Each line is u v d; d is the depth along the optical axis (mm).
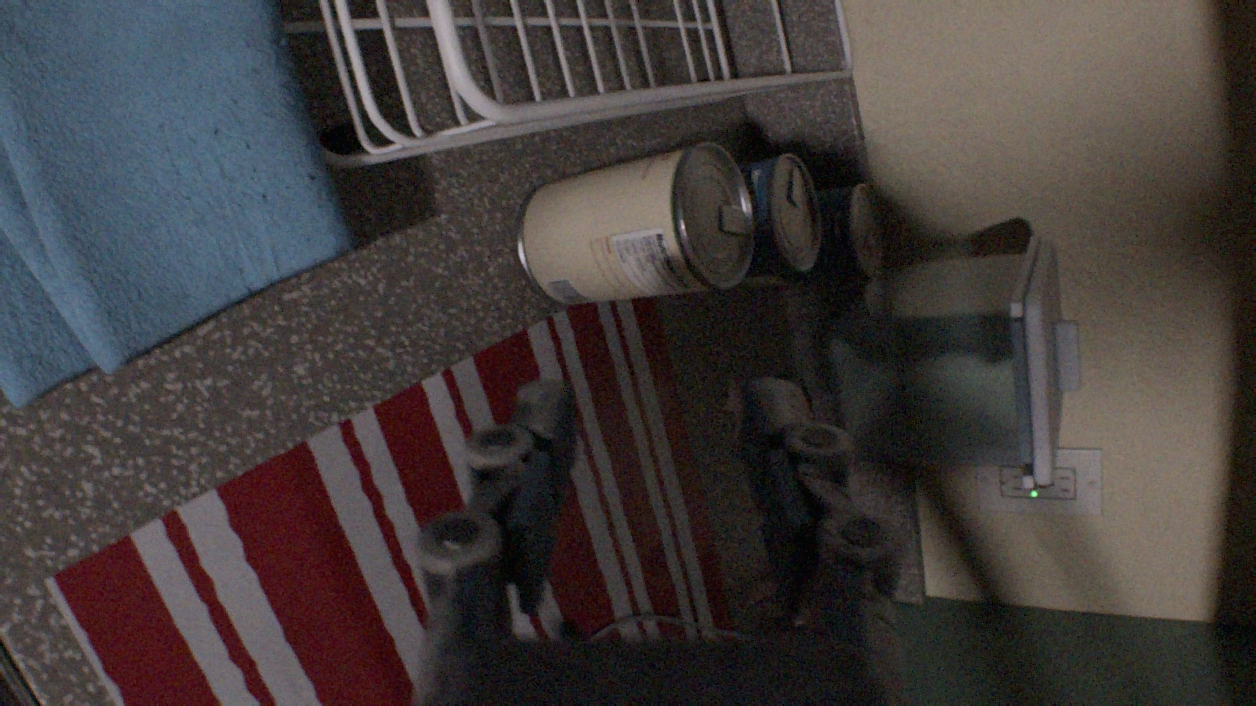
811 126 598
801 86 589
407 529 321
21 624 191
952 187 570
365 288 310
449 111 351
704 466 544
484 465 142
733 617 574
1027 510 626
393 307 322
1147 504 564
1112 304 529
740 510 589
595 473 434
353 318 304
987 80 524
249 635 256
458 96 326
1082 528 605
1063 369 386
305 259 255
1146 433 546
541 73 409
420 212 336
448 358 347
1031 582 652
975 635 647
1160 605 584
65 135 199
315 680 277
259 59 232
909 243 608
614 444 451
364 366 308
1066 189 520
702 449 542
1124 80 468
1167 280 499
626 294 377
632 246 344
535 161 403
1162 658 543
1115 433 561
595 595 429
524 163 395
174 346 241
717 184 359
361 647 295
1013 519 642
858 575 110
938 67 541
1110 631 594
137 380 229
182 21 216
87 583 209
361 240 308
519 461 141
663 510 493
